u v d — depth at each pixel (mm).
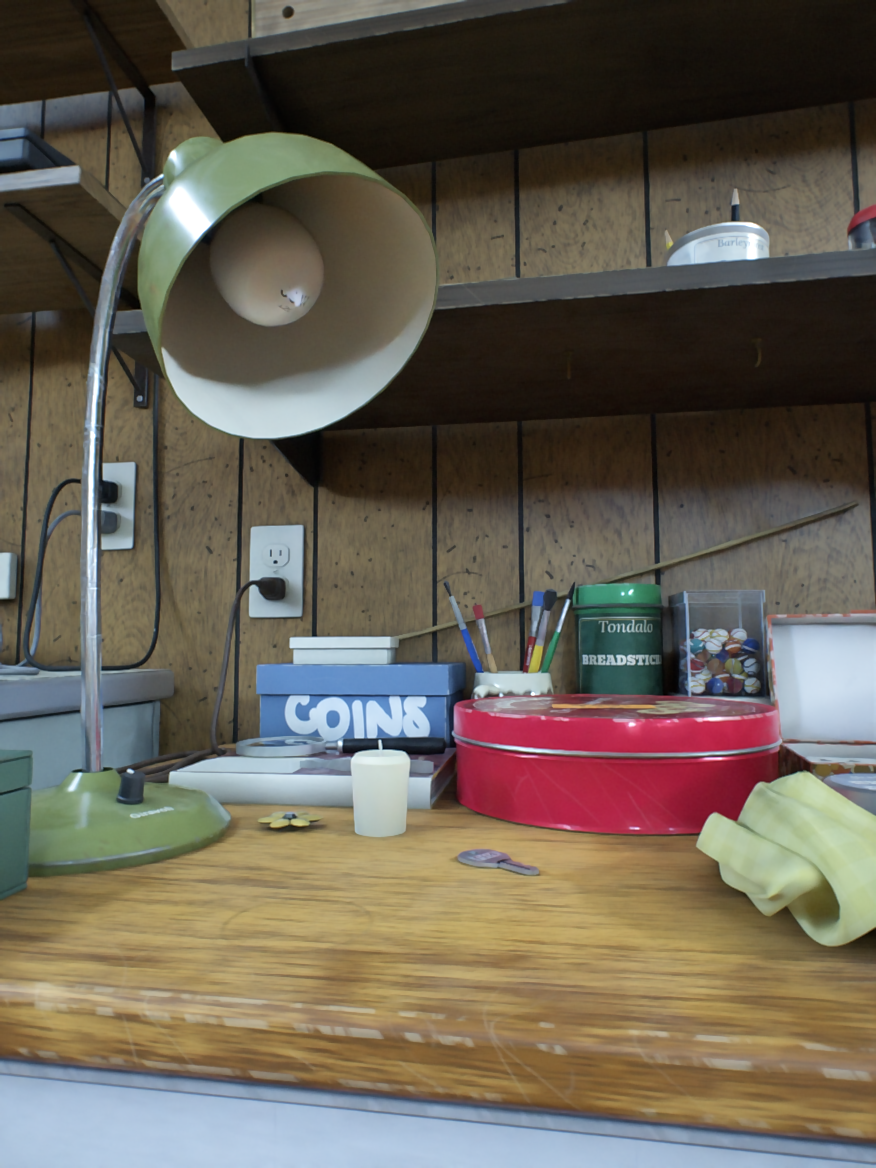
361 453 925
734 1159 251
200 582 945
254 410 440
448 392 777
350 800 542
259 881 371
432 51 753
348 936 300
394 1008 240
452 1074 229
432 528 904
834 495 829
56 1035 251
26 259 858
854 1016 235
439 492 904
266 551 927
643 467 866
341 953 284
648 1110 219
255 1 764
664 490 860
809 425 840
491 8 712
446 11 719
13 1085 295
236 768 571
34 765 675
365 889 358
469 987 255
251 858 412
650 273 560
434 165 945
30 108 1051
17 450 1006
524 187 921
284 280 384
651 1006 241
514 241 917
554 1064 224
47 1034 251
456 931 305
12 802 352
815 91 829
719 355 681
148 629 952
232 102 813
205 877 378
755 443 848
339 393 459
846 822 315
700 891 354
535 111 844
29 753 365
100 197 750
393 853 421
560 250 906
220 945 292
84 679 469
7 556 971
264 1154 277
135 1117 286
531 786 485
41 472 997
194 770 569
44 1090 293
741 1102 215
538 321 608
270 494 940
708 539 847
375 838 454
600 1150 258
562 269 903
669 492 859
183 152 420
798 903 301
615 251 895
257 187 316
